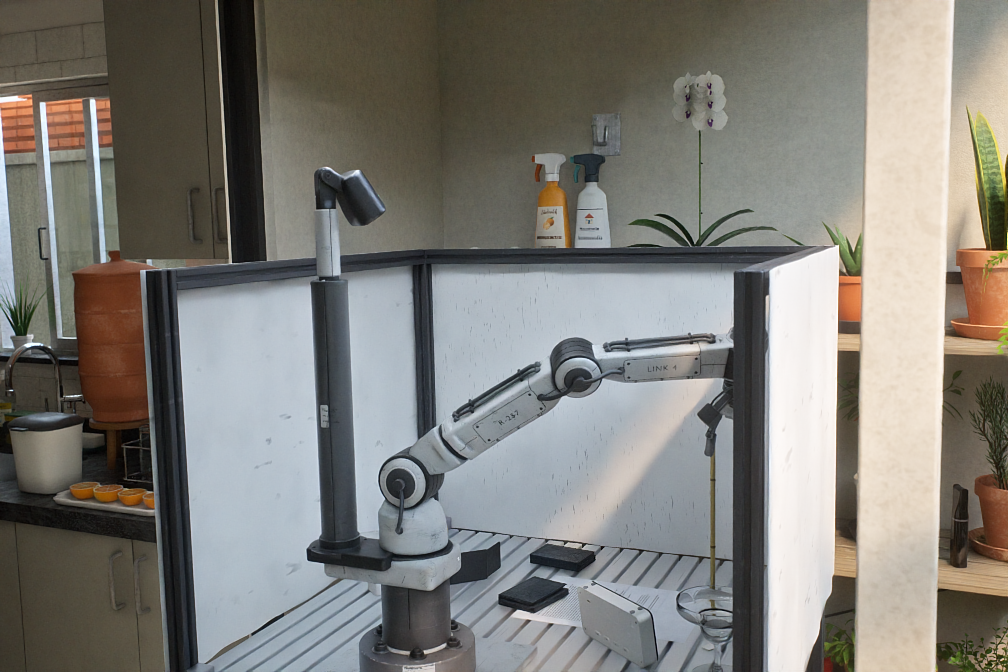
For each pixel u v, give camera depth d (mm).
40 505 2501
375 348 1993
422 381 2141
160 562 1458
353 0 2198
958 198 2089
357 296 1925
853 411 2065
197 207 2522
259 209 1965
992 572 1898
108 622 2466
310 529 1795
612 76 2370
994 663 2068
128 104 2579
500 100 2497
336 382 1401
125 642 2449
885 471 799
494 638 1606
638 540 2019
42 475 2588
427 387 2131
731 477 1928
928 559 793
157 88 2533
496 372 2102
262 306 1658
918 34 754
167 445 1422
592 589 1579
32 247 4926
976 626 2168
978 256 1874
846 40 2145
